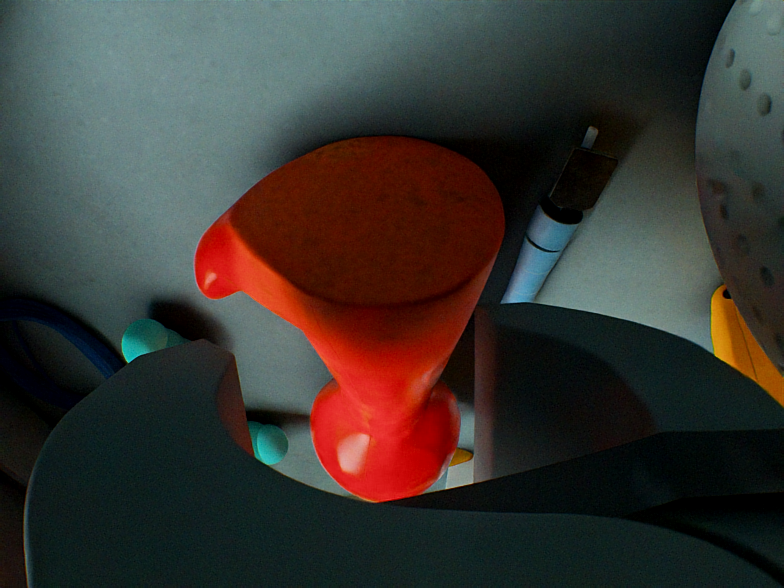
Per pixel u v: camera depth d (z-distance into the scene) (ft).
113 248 0.603
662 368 0.209
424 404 0.601
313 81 0.439
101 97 0.441
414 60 0.422
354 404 0.568
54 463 0.165
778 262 0.250
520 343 0.290
